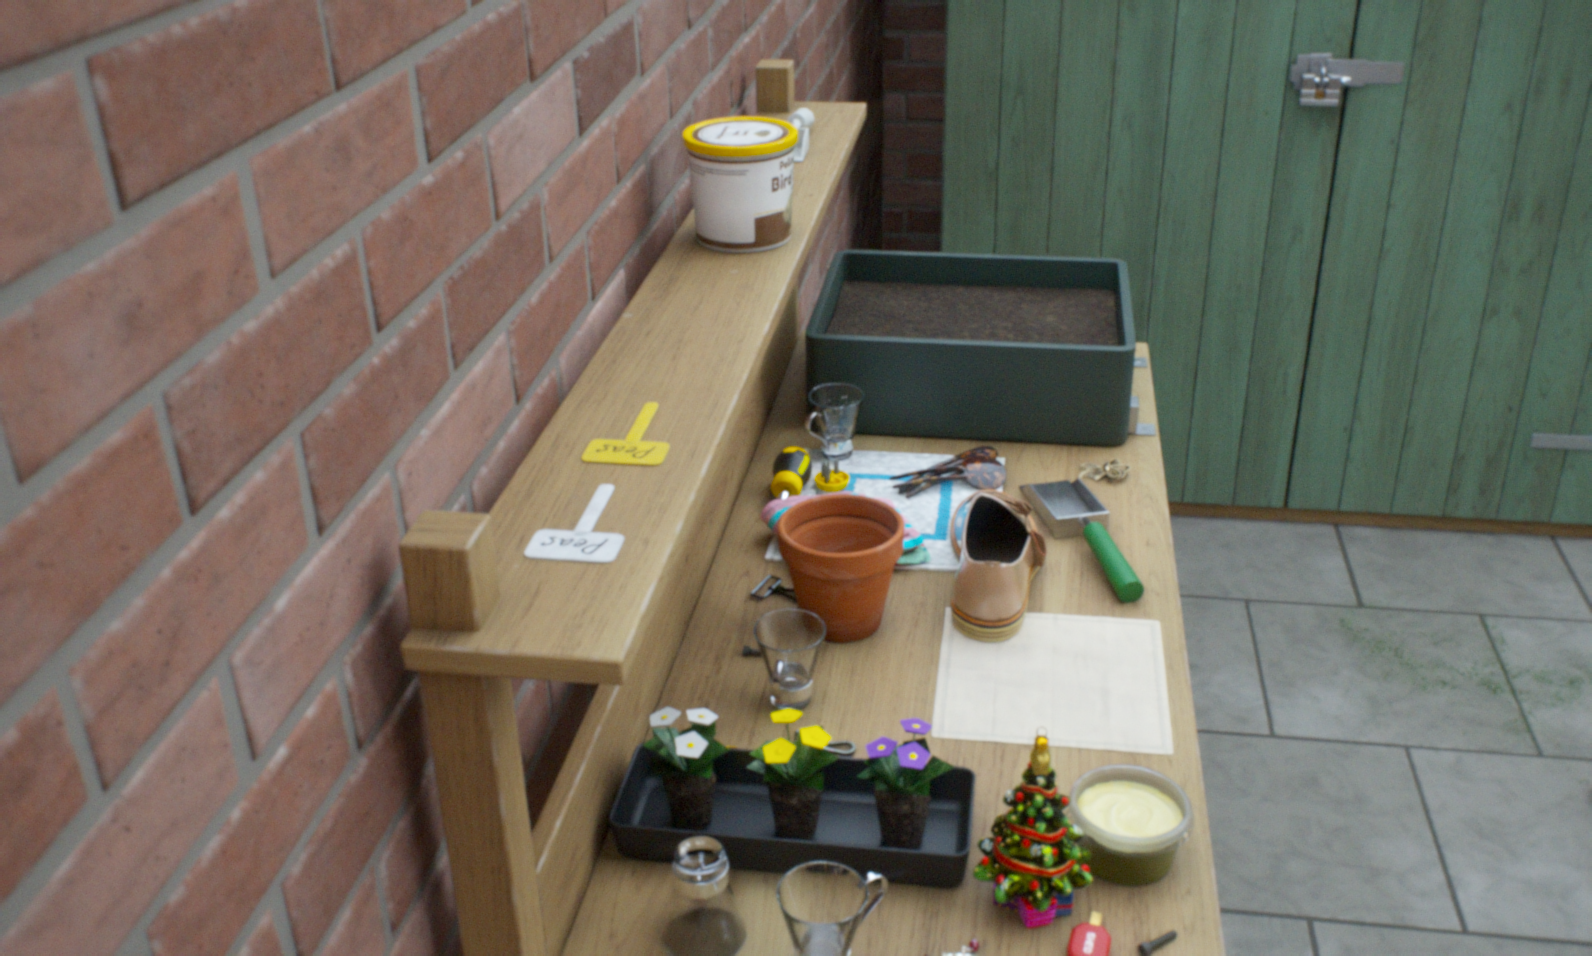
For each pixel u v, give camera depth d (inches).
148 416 27.30
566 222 51.10
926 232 159.80
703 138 59.91
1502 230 120.19
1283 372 128.25
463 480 43.17
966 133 123.00
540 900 43.32
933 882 47.38
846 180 128.35
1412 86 116.26
